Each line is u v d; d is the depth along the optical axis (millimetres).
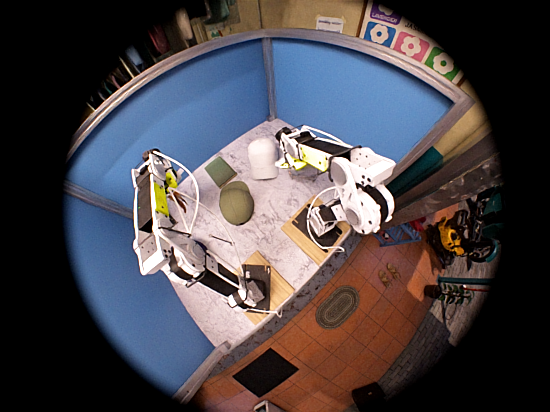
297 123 801
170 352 238
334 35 252
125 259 347
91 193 286
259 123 866
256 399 735
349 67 340
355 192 192
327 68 398
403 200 742
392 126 394
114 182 373
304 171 712
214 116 596
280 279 512
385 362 838
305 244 562
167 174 316
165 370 175
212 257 560
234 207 550
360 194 202
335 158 208
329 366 909
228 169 710
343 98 463
